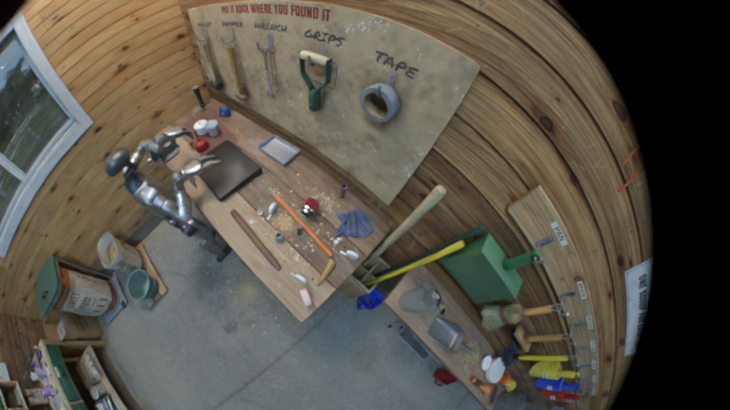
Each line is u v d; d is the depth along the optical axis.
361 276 1.354
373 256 1.032
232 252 1.836
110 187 1.209
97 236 1.357
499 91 0.205
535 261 0.282
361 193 0.923
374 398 1.371
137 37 0.561
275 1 0.356
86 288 1.200
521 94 0.161
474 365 0.693
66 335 1.023
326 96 0.613
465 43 0.183
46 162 0.607
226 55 0.757
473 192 0.448
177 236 1.903
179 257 1.831
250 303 1.686
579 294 0.170
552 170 0.188
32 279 0.830
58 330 1.166
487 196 0.411
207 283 1.746
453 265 0.601
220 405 1.379
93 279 1.366
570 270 0.201
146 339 1.564
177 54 0.855
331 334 1.586
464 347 0.688
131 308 1.661
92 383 1.094
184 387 1.424
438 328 0.782
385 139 0.577
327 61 0.440
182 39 0.780
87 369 1.121
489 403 0.573
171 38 0.724
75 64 0.389
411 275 0.877
